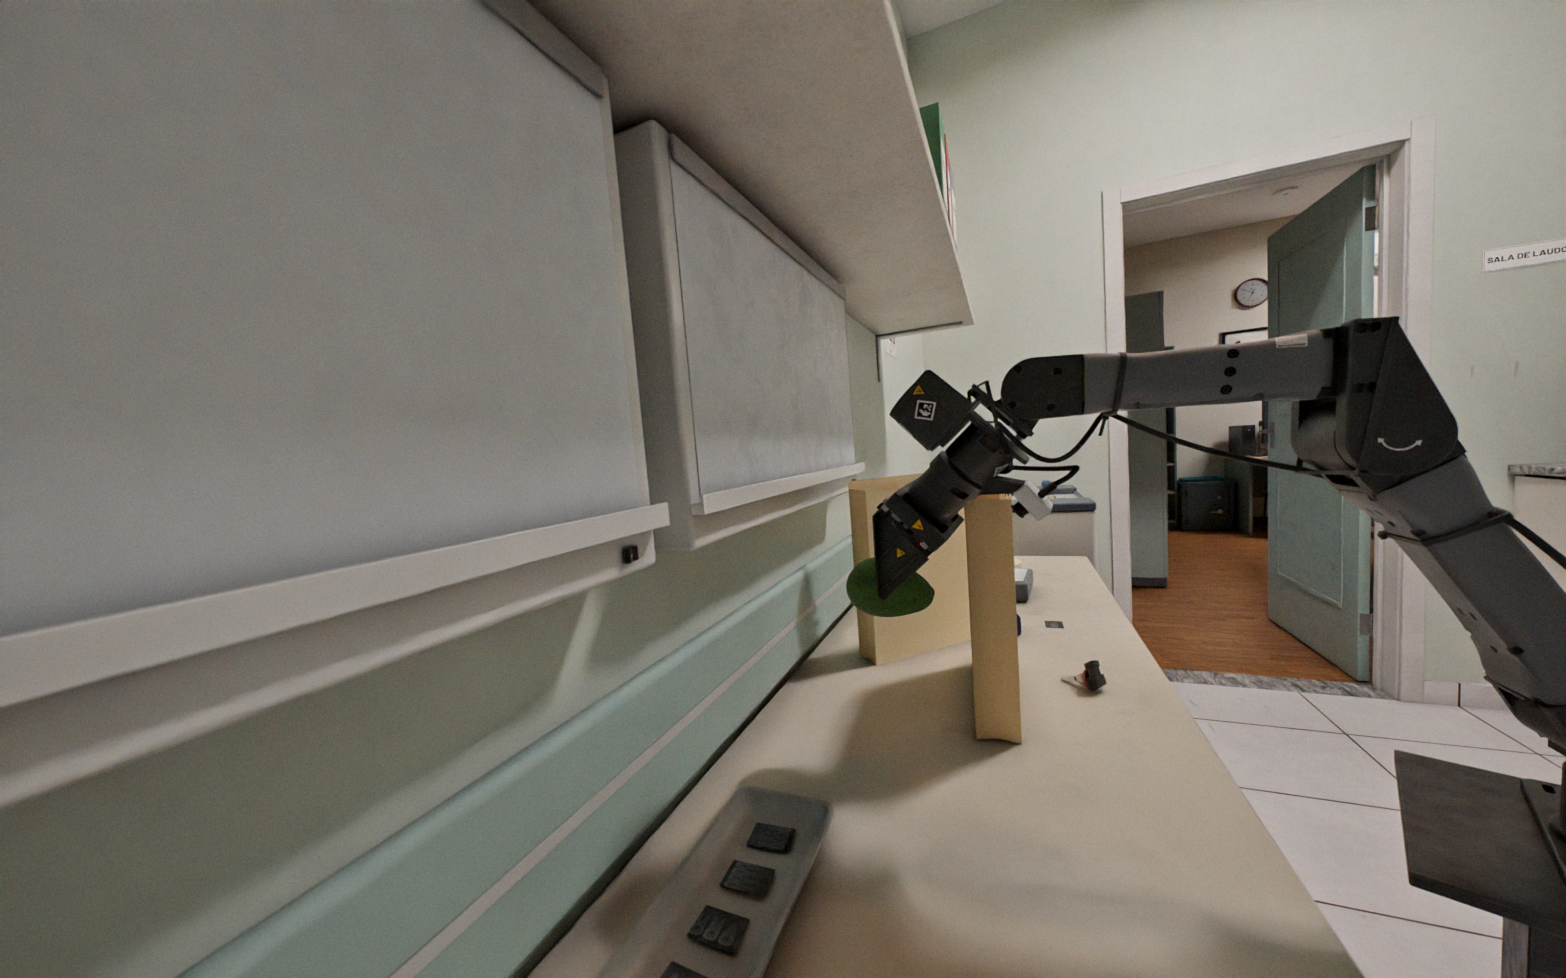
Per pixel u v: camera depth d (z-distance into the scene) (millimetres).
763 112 525
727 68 461
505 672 408
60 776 176
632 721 488
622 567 434
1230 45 2085
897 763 629
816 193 701
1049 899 431
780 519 911
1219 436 5667
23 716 170
